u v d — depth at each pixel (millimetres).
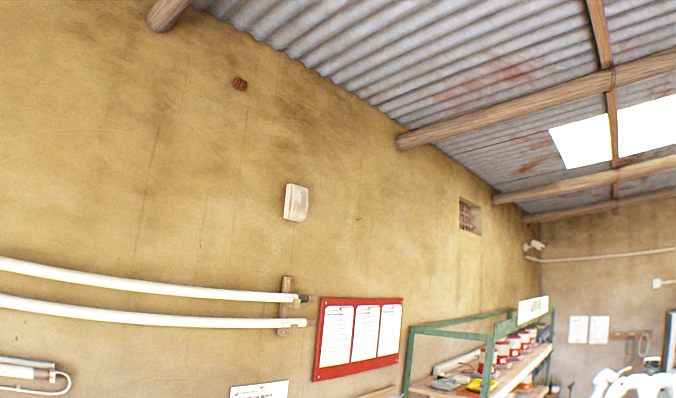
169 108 899
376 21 1011
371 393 1209
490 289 2182
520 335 1921
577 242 3130
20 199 635
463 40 1021
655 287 2244
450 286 1760
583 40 877
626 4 682
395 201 1501
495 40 994
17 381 551
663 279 2209
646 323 2232
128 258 774
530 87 1202
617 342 2433
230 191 983
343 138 1332
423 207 1658
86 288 697
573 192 2421
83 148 742
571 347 2835
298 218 1082
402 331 1417
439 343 1625
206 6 993
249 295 912
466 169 2108
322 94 1295
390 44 1113
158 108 879
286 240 1084
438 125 1414
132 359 730
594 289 2832
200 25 996
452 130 1367
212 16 1028
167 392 765
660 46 765
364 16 985
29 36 677
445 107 1438
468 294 1911
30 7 678
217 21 1038
